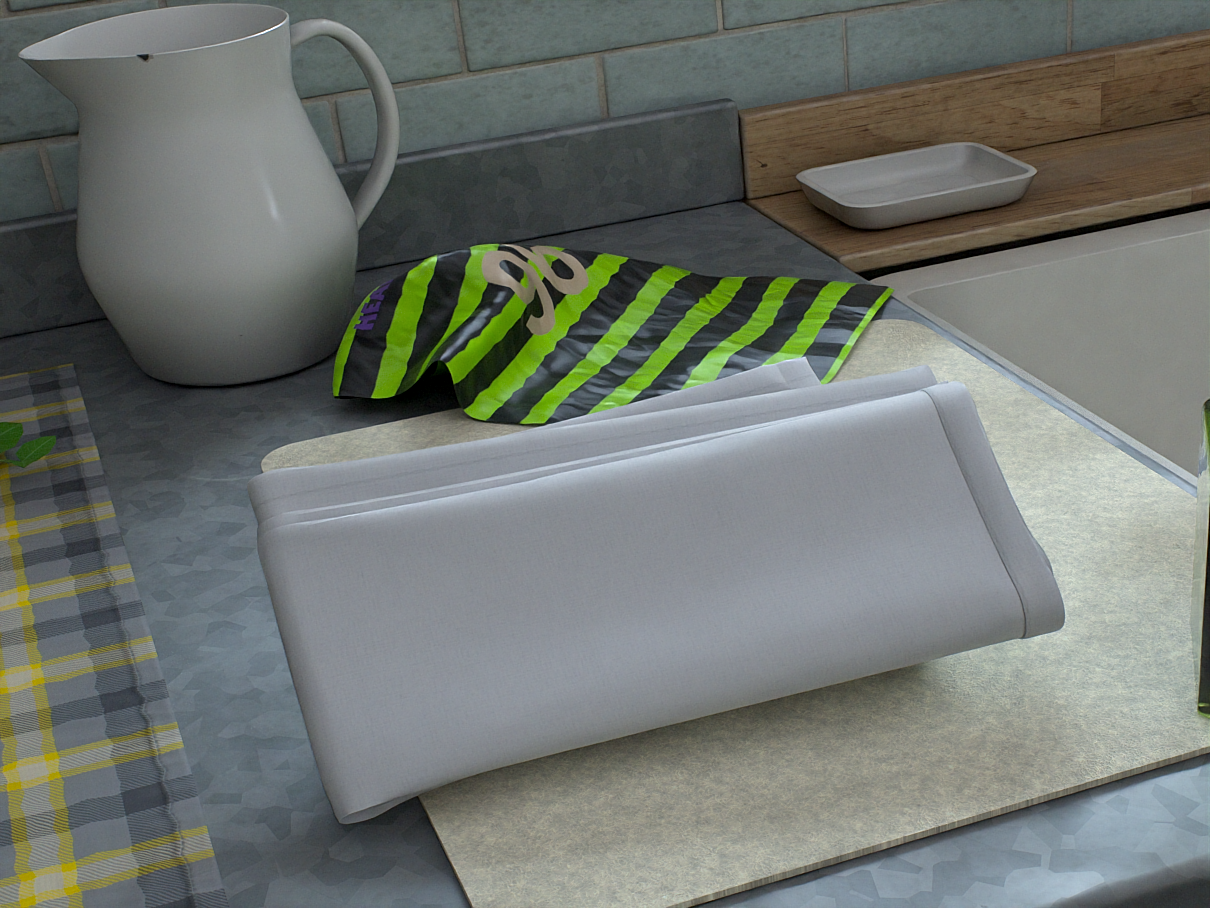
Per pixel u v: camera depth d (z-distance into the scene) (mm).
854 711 594
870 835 535
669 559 583
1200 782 551
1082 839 531
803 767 568
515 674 563
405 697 561
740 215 1076
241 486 793
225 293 855
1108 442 757
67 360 948
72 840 568
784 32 1084
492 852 542
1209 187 1061
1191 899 519
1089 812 542
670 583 579
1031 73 1127
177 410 876
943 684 604
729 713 599
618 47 1054
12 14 937
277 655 662
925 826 537
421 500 600
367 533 586
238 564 728
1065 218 1036
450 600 578
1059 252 1014
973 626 568
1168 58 1156
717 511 588
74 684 652
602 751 585
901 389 642
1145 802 544
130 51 904
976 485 590
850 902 514
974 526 584
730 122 1074
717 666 560
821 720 591
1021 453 755
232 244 848
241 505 776
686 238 1046
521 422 820
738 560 583
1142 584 652
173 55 813
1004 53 1142
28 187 976
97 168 851
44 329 990
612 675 560
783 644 563
